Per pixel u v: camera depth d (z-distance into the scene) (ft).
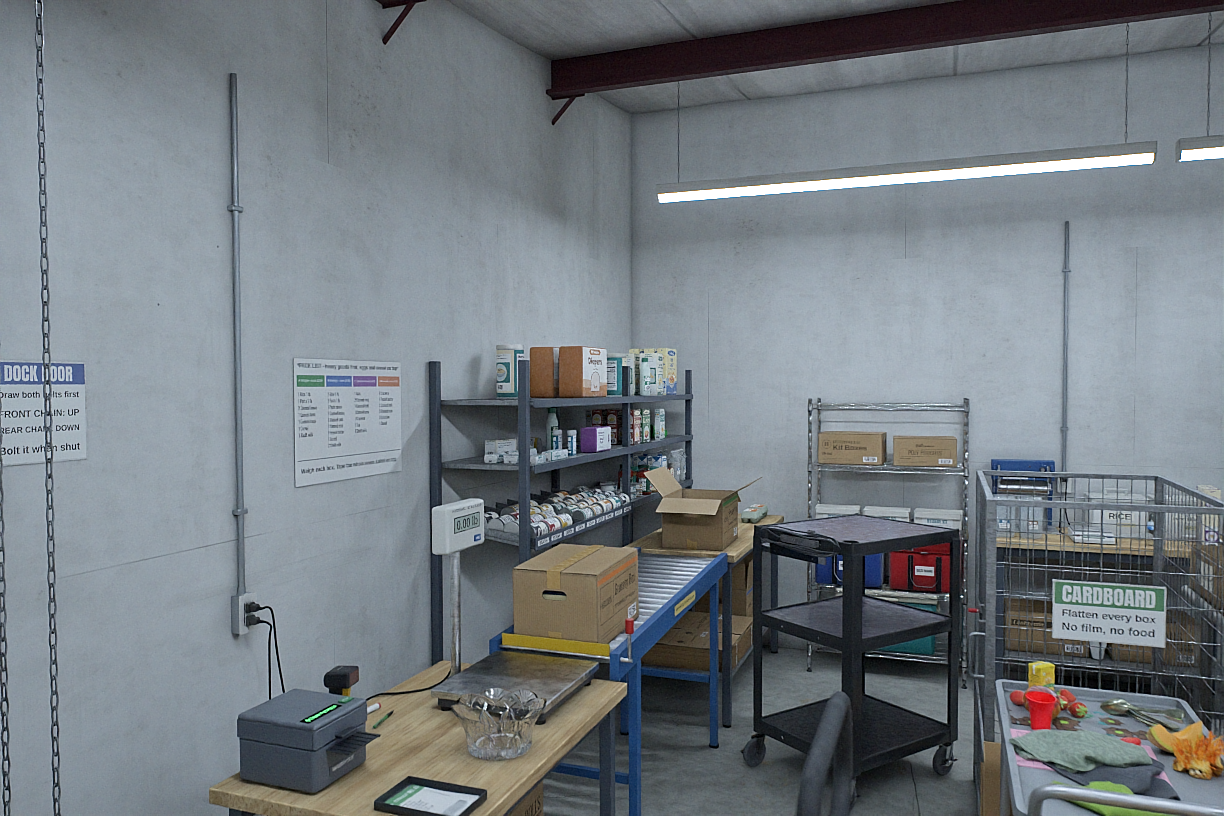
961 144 17.052
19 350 6.625
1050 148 16.510
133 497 7.567
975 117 16.950
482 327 13.240
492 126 13.481
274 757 6.813
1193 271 15.759
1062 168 12.701
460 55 12.580
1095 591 8.732
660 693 15.780
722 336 18.831
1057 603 8.856
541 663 9.208
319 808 6.510
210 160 8.328
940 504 17.381
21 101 6.624
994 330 16.942
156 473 7.786
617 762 12.895
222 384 8.488
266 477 9.049
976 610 9.309
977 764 12.048
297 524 9.488
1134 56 15.984
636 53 14.896
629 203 19.324
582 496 14.418
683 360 19.152
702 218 18.909
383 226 10.893
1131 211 16.073
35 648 6.761
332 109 9.973
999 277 16.884
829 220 17.973
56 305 6.898
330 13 9.927
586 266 17.045
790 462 18.398
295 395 9.422
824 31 13.796
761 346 18.541
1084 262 16.366
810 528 12.591
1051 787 5.316
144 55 7.635
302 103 9.508
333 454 10.015
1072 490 16.549
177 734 8.022
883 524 12.941
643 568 13.361
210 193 8.331
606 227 18.030
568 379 13.260
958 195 17.098
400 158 11.220
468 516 9.018
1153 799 5.131
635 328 19.520
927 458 16.314
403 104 11.272
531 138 14.747
